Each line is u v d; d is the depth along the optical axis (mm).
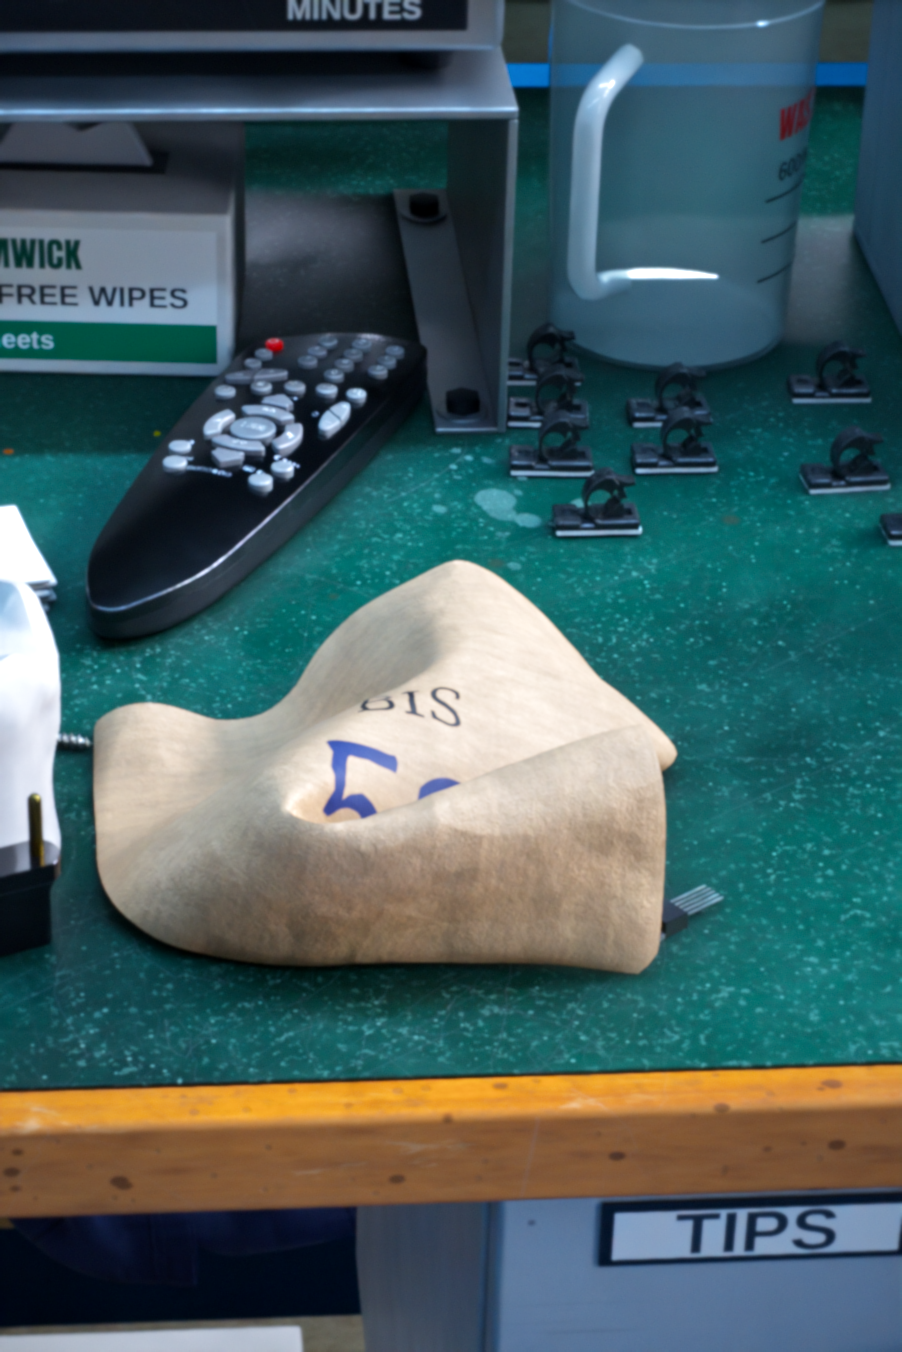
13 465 1129
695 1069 858
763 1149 853
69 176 1183
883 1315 932
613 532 1097
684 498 1122
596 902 881
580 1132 845
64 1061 852
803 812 960
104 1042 860
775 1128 850
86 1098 840
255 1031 865
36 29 1093
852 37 1461
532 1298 918
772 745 991
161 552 1042
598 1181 854
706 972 893
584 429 1163
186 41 1101
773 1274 921
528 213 1322
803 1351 937
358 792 882
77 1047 858
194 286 1170
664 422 1136
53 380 1185
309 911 869
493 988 884
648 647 1037
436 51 1123
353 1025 869
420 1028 868
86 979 883
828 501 1123
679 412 1133
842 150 1387
